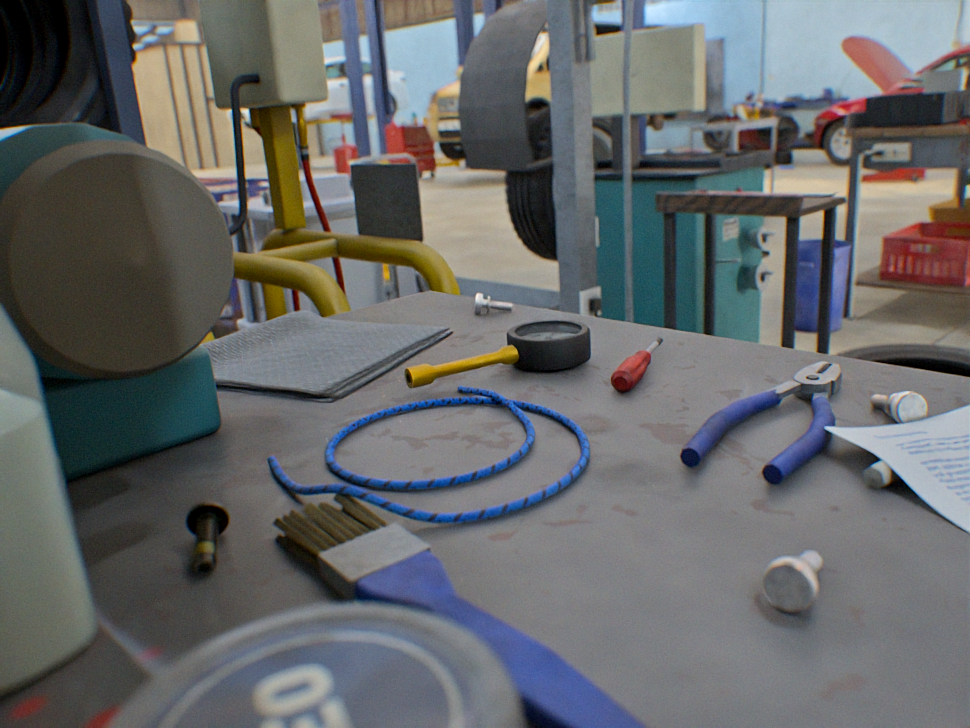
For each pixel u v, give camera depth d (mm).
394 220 1206
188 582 356
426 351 679
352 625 200
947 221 4070
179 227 400
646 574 338
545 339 594
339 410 555
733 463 433
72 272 369
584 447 455
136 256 383
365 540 356
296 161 1351
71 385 458
